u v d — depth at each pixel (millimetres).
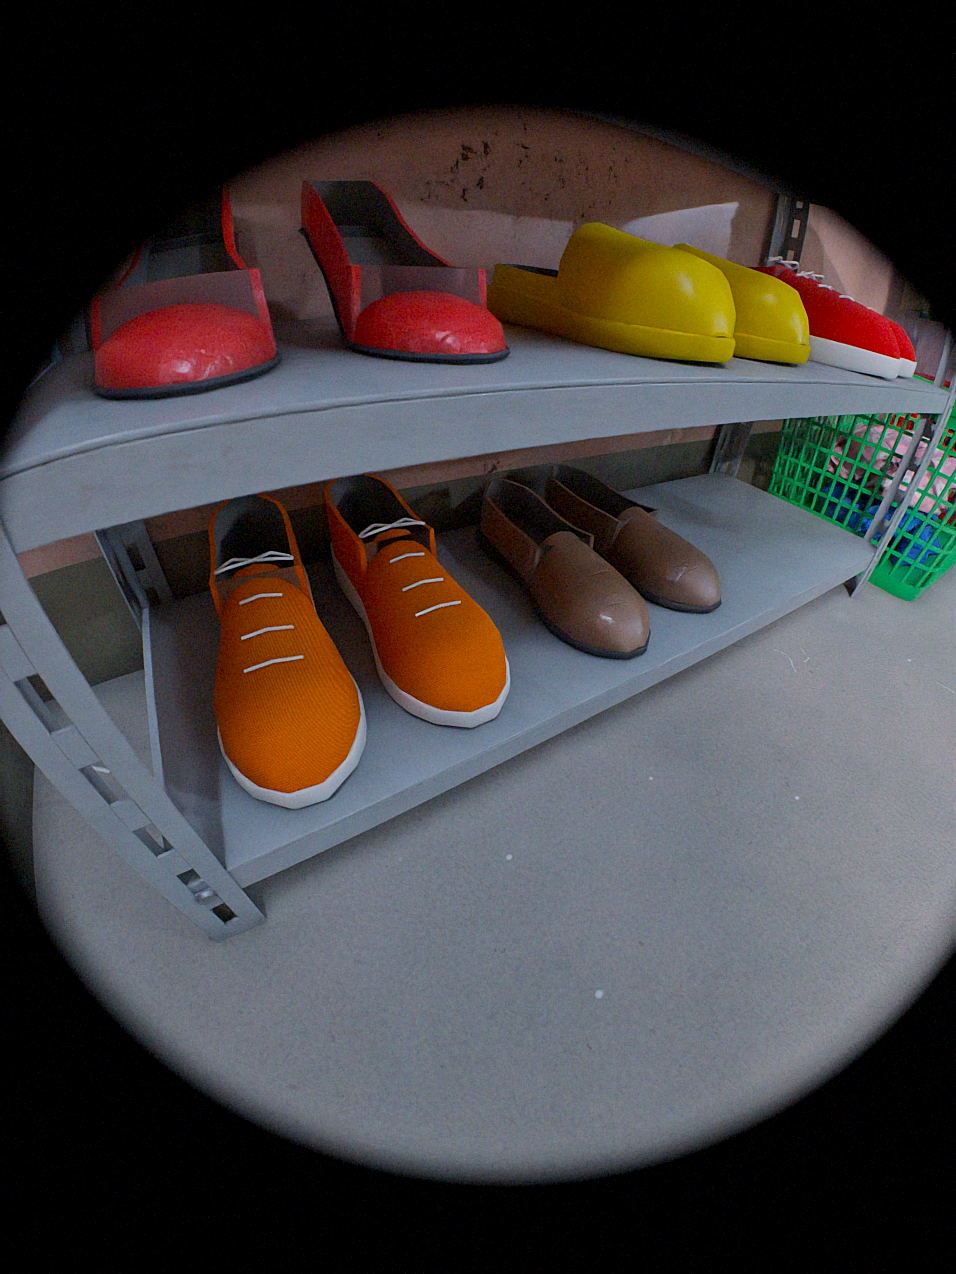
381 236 299
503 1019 275
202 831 275
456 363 211
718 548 607
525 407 196
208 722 340
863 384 346
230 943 294
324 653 324
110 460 125
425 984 288
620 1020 277
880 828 389
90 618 422
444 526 603
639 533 509
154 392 150
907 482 690
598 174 433
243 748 275
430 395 171
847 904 336
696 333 260
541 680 398
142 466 131
